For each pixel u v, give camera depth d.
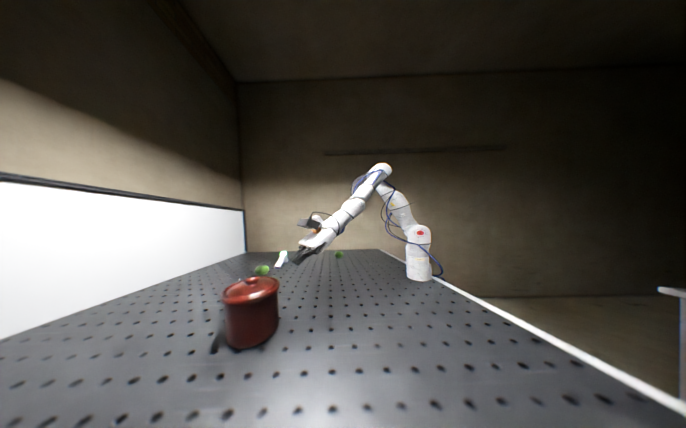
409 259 0.653
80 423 0.198
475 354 0.280
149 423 0.193
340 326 0.365
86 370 0.268
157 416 0.203
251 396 0.221
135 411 0.206
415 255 0.630
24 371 0.269
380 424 0.187
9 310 0.361
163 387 0.236
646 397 0.208
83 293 0.469
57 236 0.429
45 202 0.413
